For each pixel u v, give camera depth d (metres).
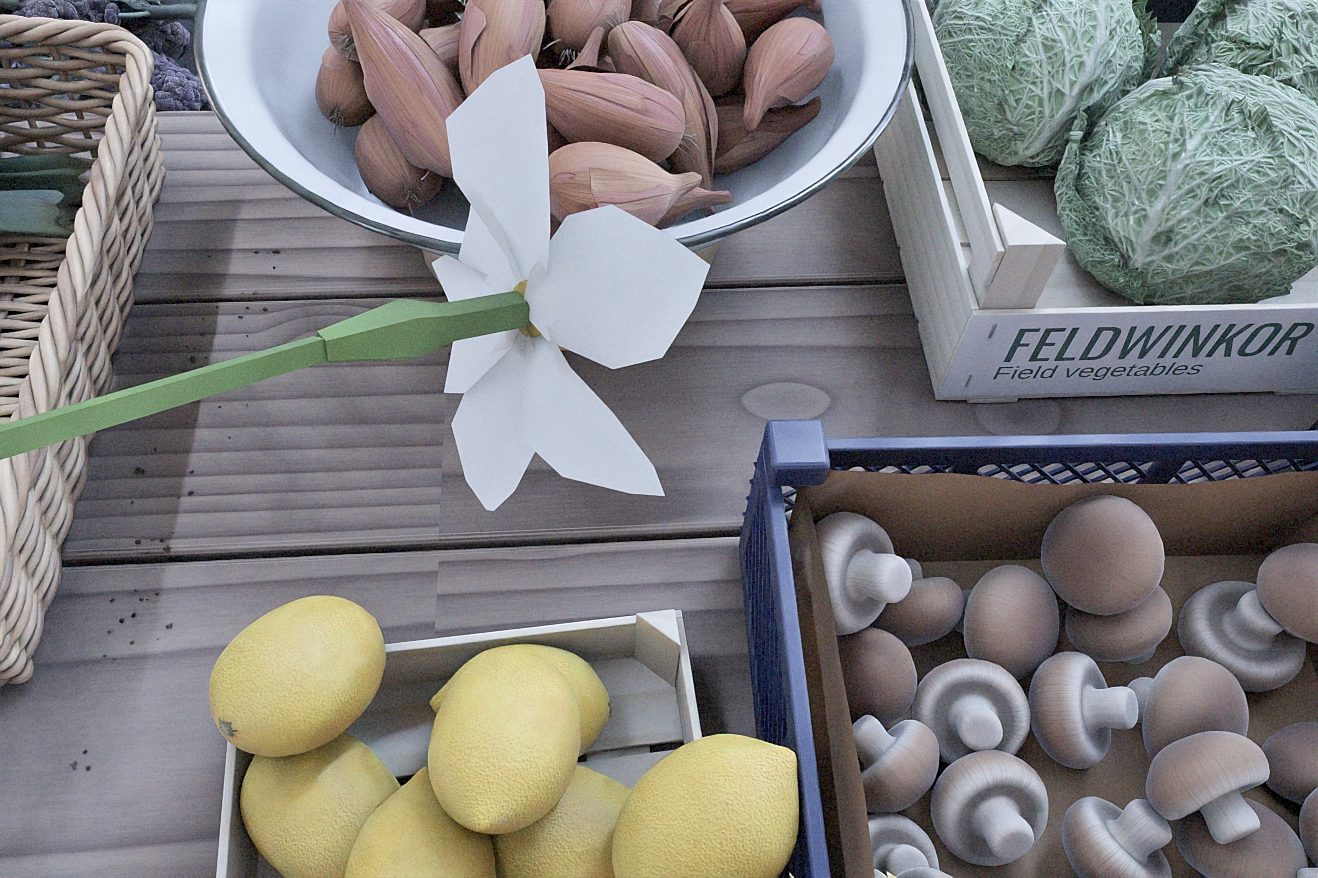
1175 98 0.572
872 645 0.482
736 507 0.577
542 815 0.391
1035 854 0.475
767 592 0.469
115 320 0.592
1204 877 0.474
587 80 0.481
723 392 0.619
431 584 0.544
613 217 0.135
